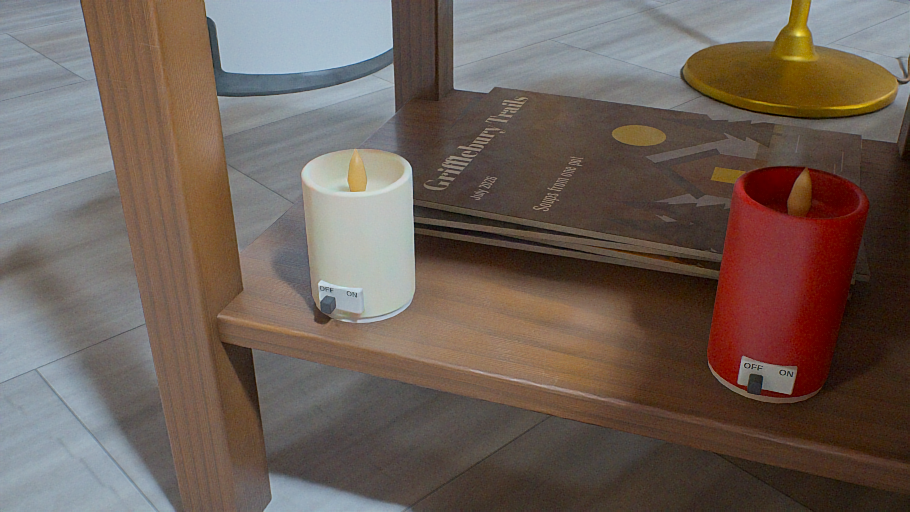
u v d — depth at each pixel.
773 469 0.615
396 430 0.650
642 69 1.316
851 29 1.481
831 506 0.586
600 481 0.606
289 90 1.233
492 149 0.626
